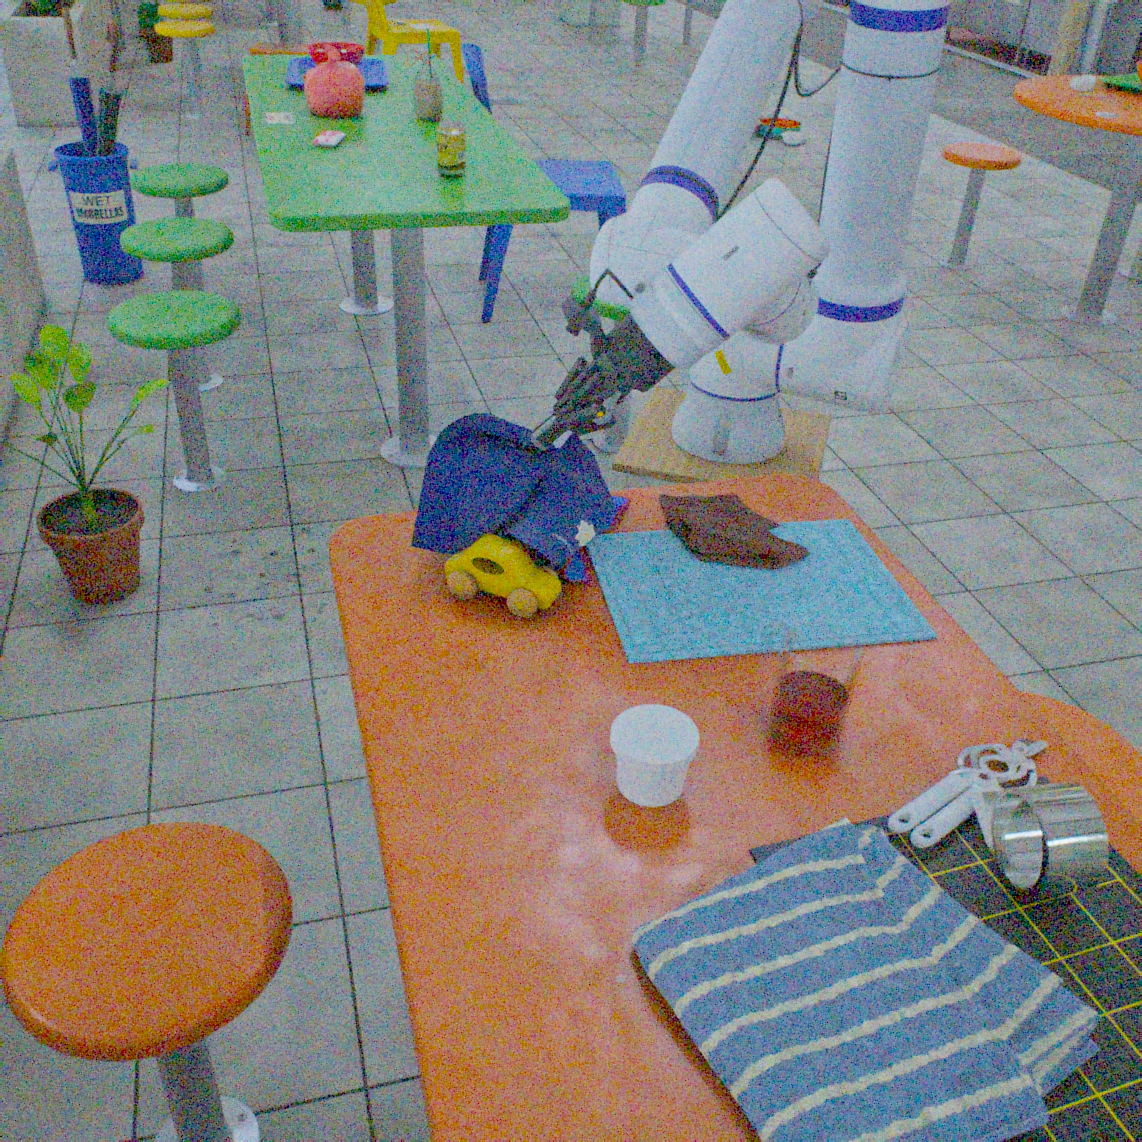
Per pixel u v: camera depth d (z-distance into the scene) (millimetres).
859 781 1017
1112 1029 813
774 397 1915
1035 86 3911
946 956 835
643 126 6427
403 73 3589
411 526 1341
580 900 891
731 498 1406
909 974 807
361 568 1263
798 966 811
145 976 1164
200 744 2090
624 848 938
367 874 1855
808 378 1806
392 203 2419
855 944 825
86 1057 1108
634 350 1173
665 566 1287
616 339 1183
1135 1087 776
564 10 9436
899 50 1481
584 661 1143
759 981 799
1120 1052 798
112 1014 1125
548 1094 755
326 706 2193
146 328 2560
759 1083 739
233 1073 1555
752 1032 763
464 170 2609
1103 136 6770
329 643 2357
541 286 4187
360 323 3809
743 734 1062
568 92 7112
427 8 9770
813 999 789
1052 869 865
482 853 927
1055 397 3569
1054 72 8011
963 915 866
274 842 1902
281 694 2216
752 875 877
